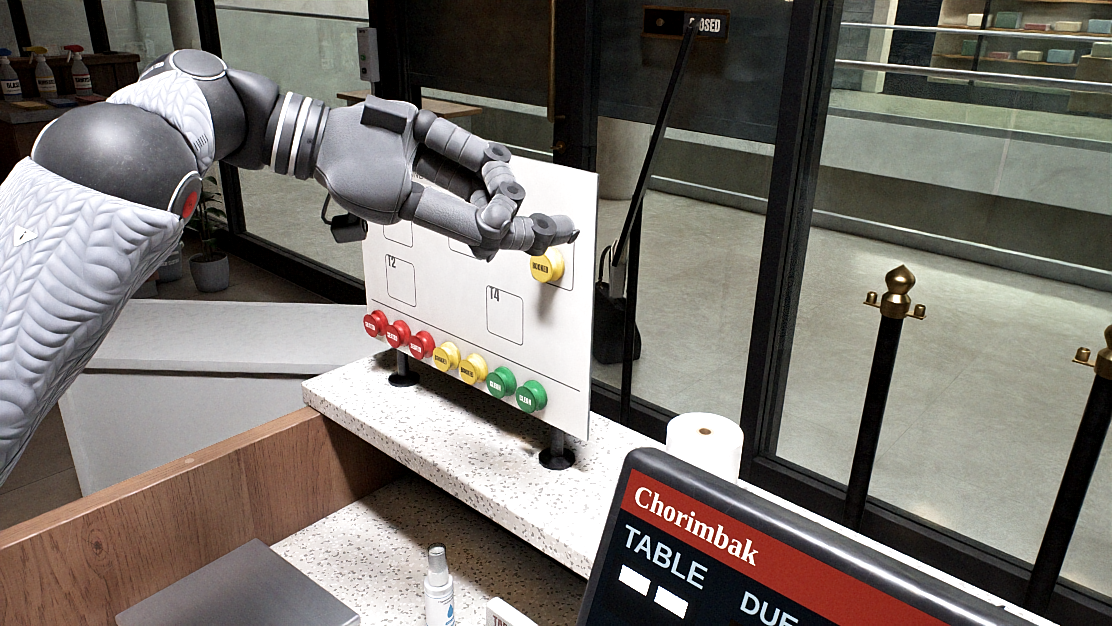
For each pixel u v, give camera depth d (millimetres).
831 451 2886
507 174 606
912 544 2278
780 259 2311
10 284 415
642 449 437
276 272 4395
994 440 2981
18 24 6109
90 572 817
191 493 879
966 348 3725
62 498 2532
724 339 3756
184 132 506
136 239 458
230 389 1822
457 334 882
